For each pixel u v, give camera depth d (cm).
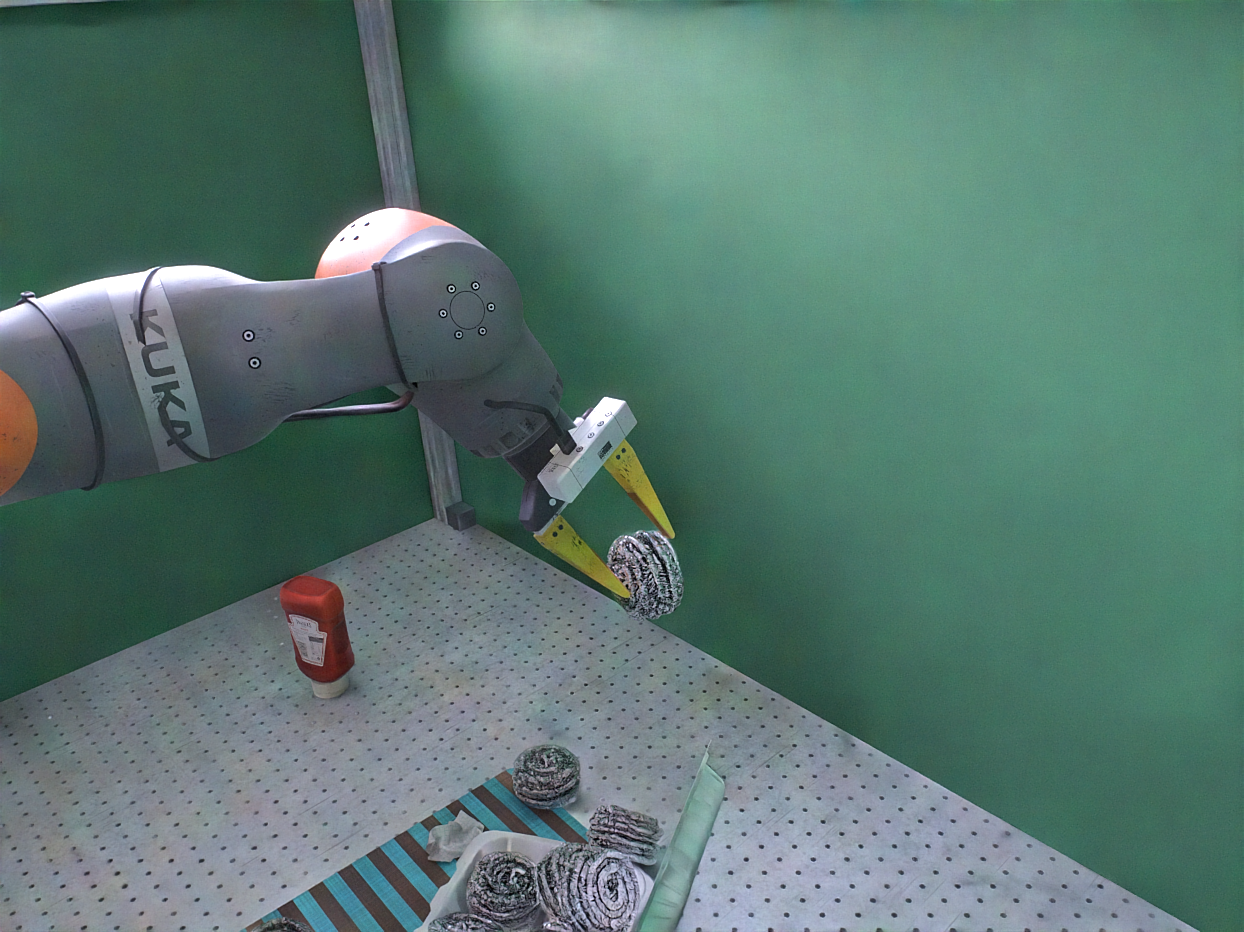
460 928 93.3
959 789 114.1
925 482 103.5
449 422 78.3
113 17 126.3
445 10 137.2
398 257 71.6
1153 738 93.7
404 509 177.7
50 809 121.0
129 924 105.1
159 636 153.3
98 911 106.8
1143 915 99.0
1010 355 91.7
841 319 104.6
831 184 100.0
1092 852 103.2
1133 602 90.7
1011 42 82.4
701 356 122.1
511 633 148.6
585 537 154.7
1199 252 77.1
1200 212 76.1
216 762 126.9
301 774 124.0
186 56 133.2
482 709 133.2
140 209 134.8
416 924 102.7
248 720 134.0
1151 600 89.4
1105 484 89.0
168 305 65.4
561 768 116.1
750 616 131.5
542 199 135.0
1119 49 76.6
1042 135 83.0
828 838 110.0
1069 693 98.9
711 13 104.0
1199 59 72.9
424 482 179.0
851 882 104.6
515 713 132.1
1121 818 99.2
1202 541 84.2
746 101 104.4
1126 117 77.8
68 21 123.2
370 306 67.4
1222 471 81.2
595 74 119.6
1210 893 94.6
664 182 117.0
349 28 146.9
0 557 135.3
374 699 136.5
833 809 113.8
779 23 98.3
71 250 130.6
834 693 124.3
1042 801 105.8
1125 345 83.6
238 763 126.5
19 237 126.2
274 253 148.8
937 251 93.7
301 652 135.4
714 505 129.5
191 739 131.2
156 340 64.3
